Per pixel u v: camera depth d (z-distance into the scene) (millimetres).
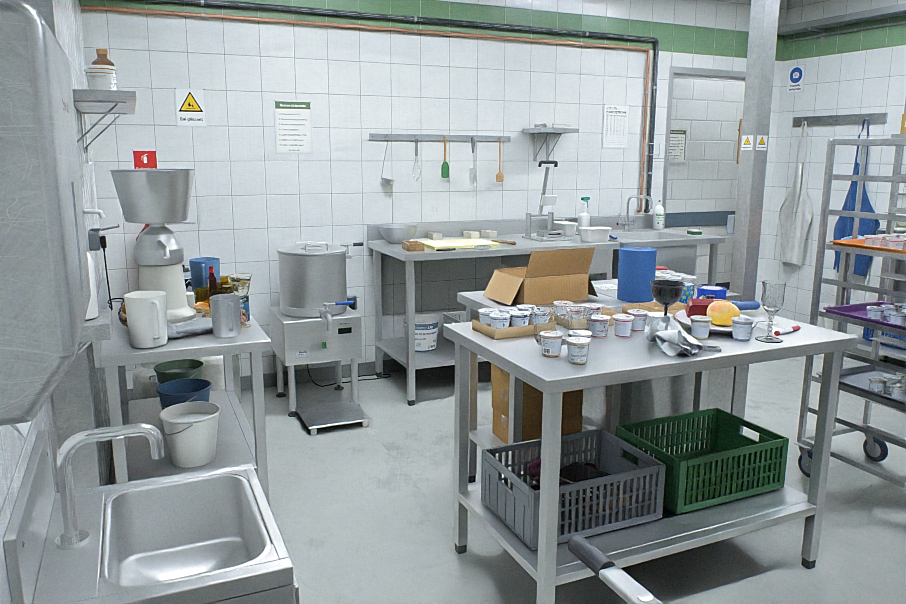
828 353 2420
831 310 3158
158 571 1273
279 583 1057
